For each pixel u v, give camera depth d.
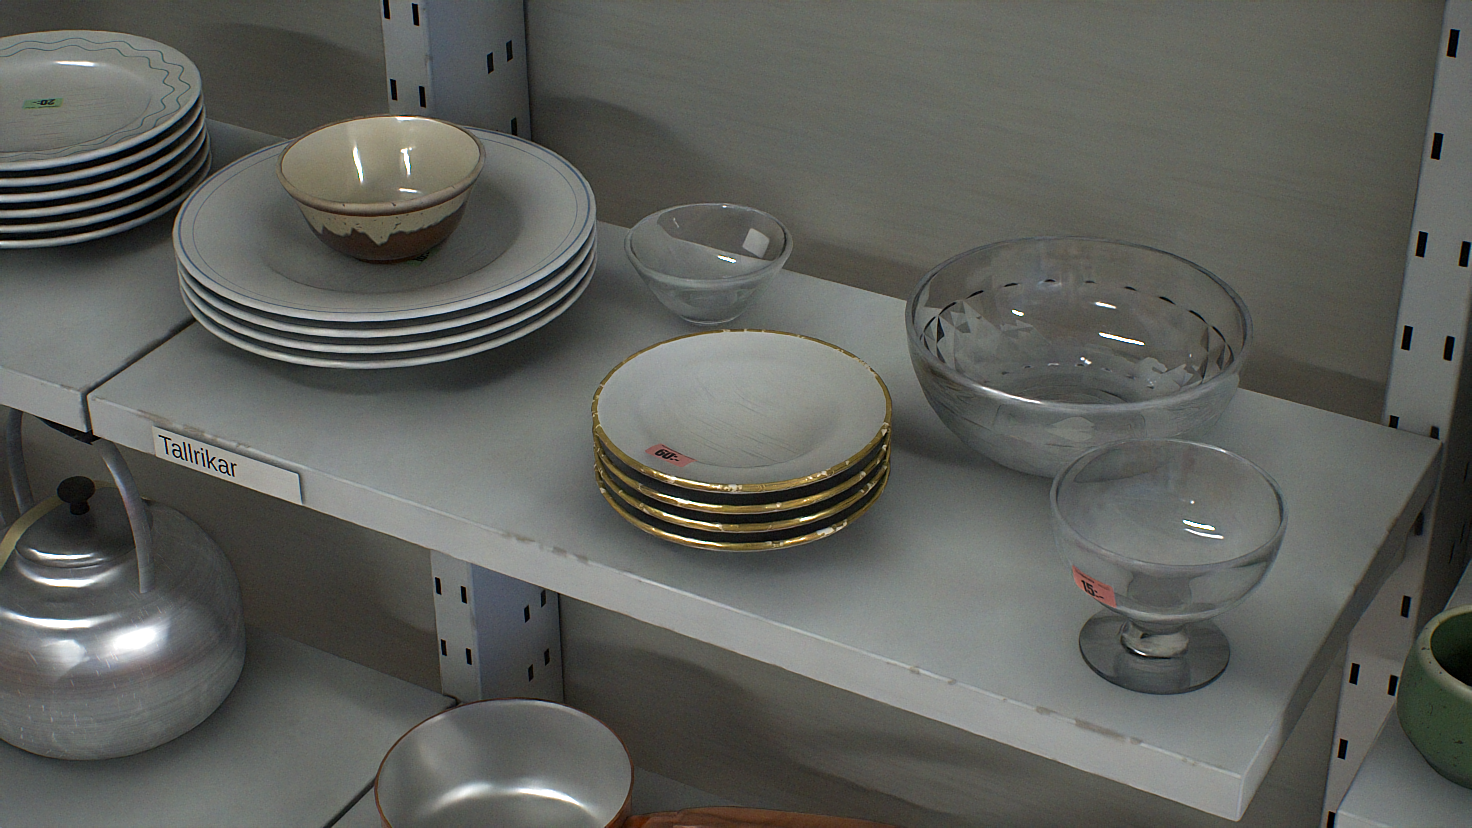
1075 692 1.023
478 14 1.425
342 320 1.191
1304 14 1.225
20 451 1.599
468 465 1.173
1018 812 1.579
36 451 1.920
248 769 1.587
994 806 1.587
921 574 1.095
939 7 1.327
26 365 1.255
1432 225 1.135
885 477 1.119
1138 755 0.999
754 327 1.280
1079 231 1.350
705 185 1.465
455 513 1.139
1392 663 1.261
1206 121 1.280
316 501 1.180
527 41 1.481
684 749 1.709
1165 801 1.513
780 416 1.137
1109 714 1.011
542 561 1.121
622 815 1.450
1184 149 1.294
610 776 1.521
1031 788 1.564
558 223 1.276
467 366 1.250
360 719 1.629
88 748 1.558
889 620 1.066
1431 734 0.956
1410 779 0.975
